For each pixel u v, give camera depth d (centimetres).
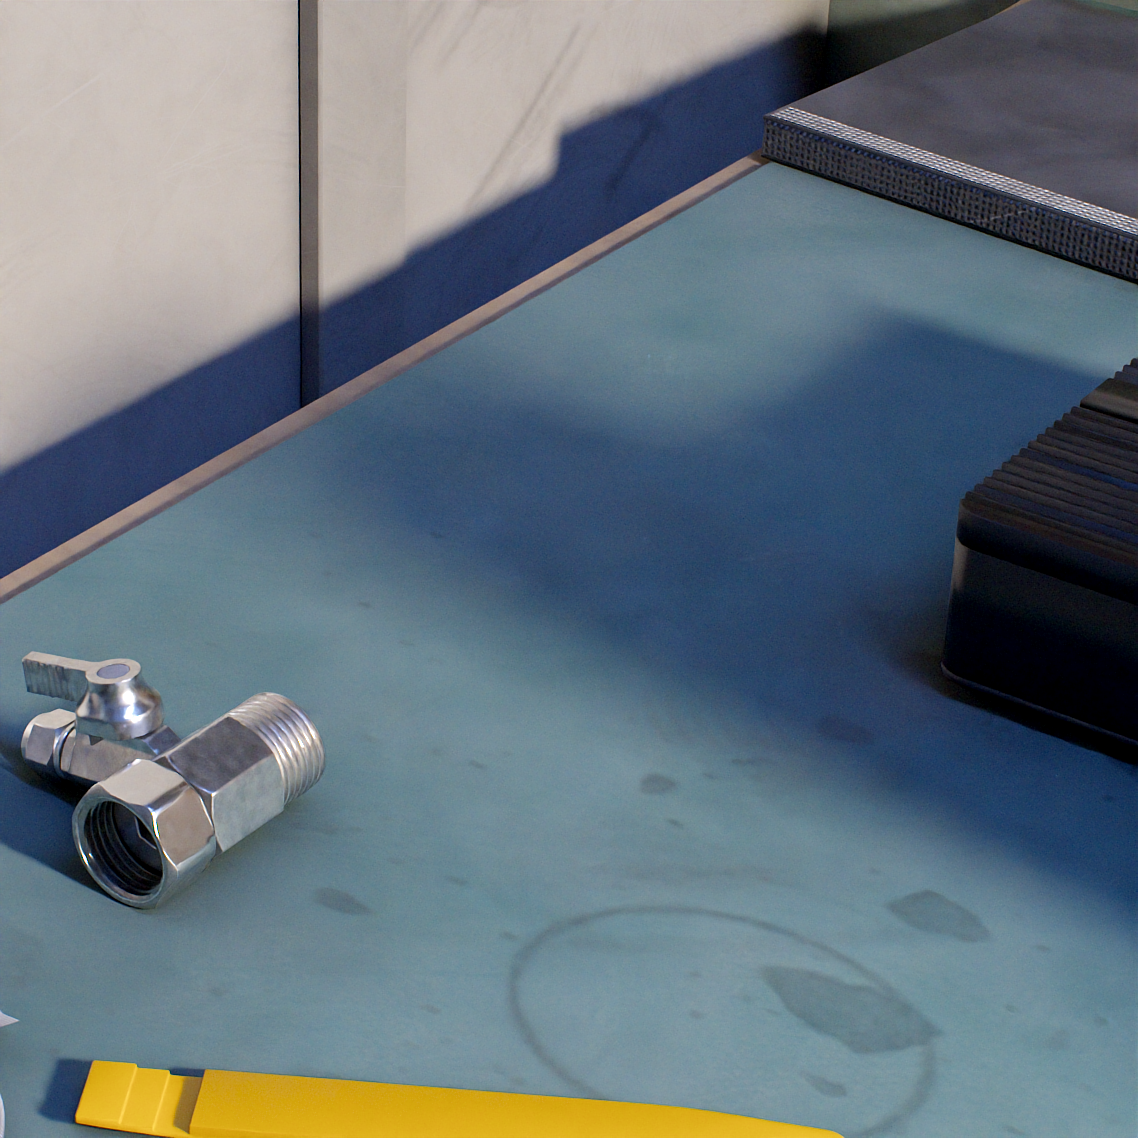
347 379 89.7
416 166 90.7
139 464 84.0
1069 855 59.2
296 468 71.8
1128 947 56.7
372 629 65.6
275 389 88.3
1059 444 64.6
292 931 56.3
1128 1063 53.7
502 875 58.0
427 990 54.9
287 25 83.5
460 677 64.1
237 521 69.5
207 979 55.0
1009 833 59.8
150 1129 51.0
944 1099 52.7
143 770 56.4
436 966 55.5
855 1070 53.3
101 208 79.4
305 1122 51.1
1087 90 91.2
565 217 98.7
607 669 64.5
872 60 109.3
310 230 86.6
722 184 88.0
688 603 67.0
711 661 65.0
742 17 104.3
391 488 71.1
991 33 95.2
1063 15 96.9
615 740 62.2
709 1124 51.4
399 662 64.5
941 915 57.4
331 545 68.7
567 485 71.5
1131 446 64.6
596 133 98.7
